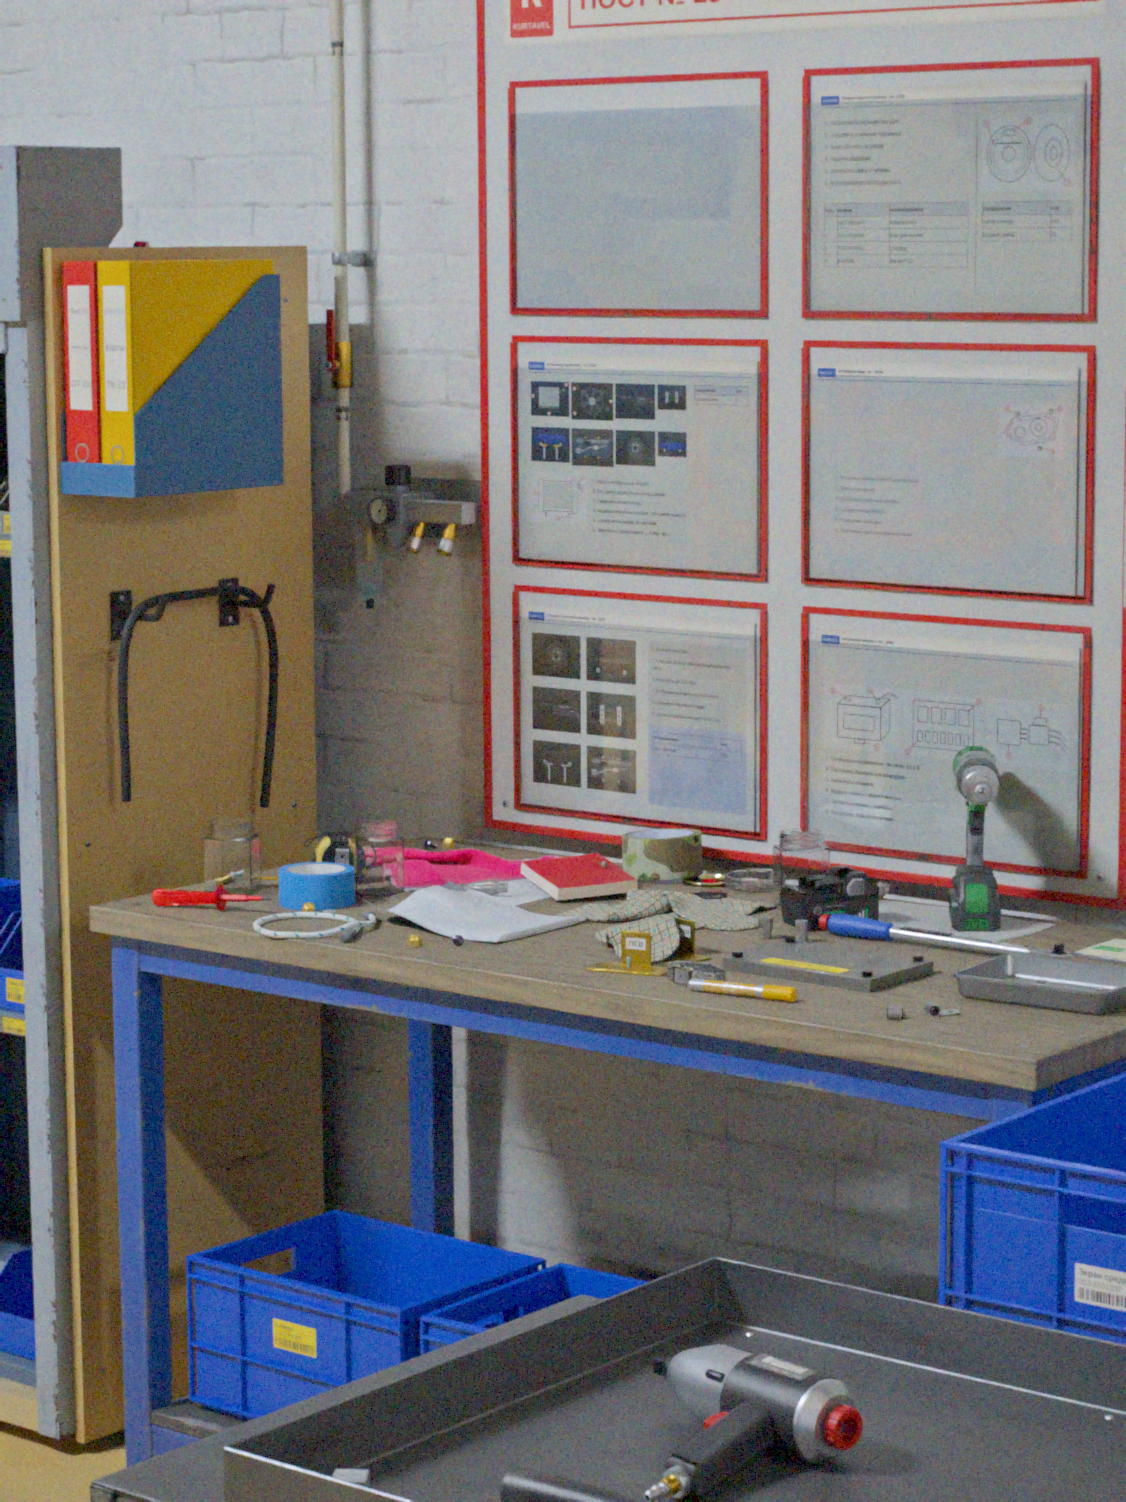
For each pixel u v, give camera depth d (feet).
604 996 13.840
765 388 15.885
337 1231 16.535
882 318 15.466
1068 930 14.958
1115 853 15.048
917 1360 9.473
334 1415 8.641
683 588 16.335
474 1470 8.695
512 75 16.607
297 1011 17.545
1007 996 13.516
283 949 14.921
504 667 17.078
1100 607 14.949
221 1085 17.158
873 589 15.669
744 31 15.742
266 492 17.041
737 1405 8.786
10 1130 19.190
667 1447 8.852
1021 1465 8.702
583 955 14.507
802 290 15.692
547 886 15.770
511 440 16.853
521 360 16.781
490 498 17.005
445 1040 17.333
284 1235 16.271
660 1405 9.171
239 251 16.749
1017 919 15.192
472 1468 8.709
